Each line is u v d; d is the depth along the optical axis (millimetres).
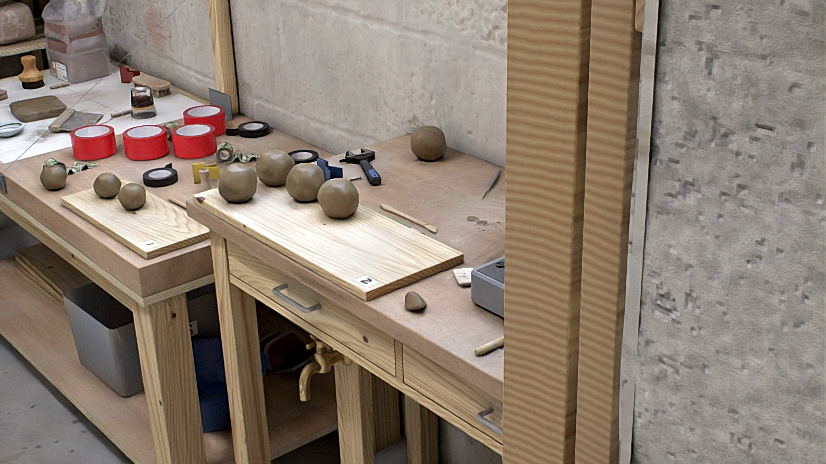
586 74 758
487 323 1801
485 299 1823
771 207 643
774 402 680
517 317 878
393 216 2201
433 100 2553
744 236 663
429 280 1945
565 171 789
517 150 822
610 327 799
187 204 2302
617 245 770
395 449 3027
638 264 732
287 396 3002
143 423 2904
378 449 3017
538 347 868
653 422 765
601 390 826
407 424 2899
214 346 3055
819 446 665
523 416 908
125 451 2806
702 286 697
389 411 2999
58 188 2748
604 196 766
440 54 2486
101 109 3329
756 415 694
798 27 595
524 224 839
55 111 3263
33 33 3835
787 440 681
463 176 2383
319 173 2216
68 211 2628
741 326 683
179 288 2423
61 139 3094
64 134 3131
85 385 3080
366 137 2804
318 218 2157
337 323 2034
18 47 3775
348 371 2391
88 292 3158
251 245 2133
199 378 3060
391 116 2697
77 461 3017
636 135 741
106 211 2576
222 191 2222
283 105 3067
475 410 1775
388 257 1991
